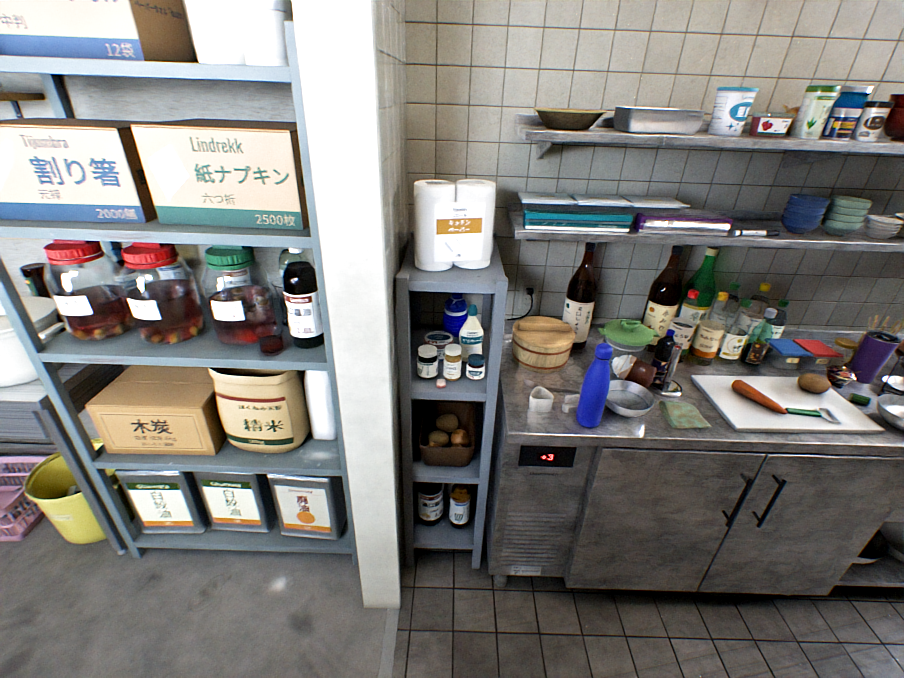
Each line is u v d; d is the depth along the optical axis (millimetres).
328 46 775
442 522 1789
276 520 1829
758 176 1458
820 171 1448
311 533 1749
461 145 1422
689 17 1252
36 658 1455
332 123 835
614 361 1447
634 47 1287
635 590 1722
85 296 1283
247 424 1497
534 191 1489
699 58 1298
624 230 1322
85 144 1079
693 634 1586
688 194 1488
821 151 1282
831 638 1590
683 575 1545
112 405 1447
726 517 1357
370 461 1265
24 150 1082
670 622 1620
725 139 1175
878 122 1205
